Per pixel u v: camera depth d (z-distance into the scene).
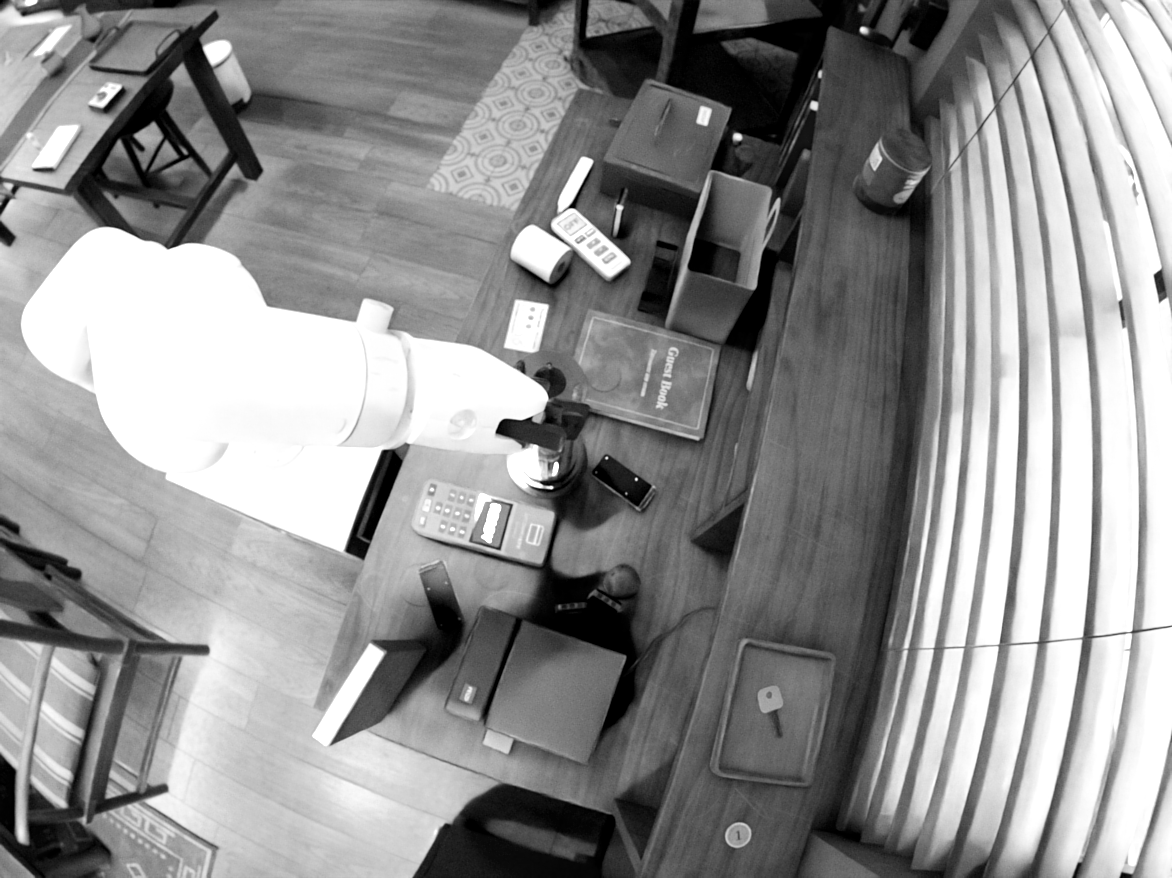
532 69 2.307
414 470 0.911
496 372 0.415
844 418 0.641
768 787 0.510
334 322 0.329
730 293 0.877
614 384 0.957
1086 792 0.269
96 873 1.181
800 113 1.053
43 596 1.089
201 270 0.302
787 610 0.569
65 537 1.548
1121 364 0.377
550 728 0.687
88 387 0.499
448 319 1.889
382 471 1.390
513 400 0.396
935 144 0.798
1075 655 0.344
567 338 1.002
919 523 0.597
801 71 1.786
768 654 0.549
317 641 1.539
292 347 0.292
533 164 2.124
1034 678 0.337
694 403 0.956
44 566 1.338
